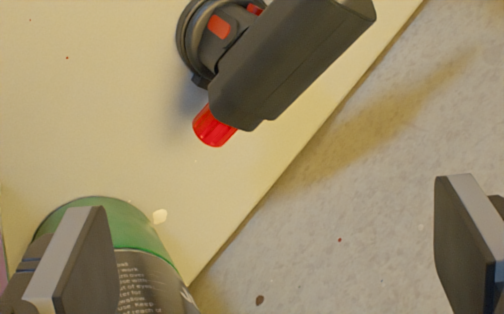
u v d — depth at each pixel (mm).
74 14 304
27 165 324
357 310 296
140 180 347
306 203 357
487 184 280
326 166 360
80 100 321
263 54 265
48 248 126
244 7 315
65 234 131
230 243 385
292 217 359
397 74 357
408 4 360
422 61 348
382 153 335
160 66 328
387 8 357
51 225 326
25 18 297
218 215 371
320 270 325
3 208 328
